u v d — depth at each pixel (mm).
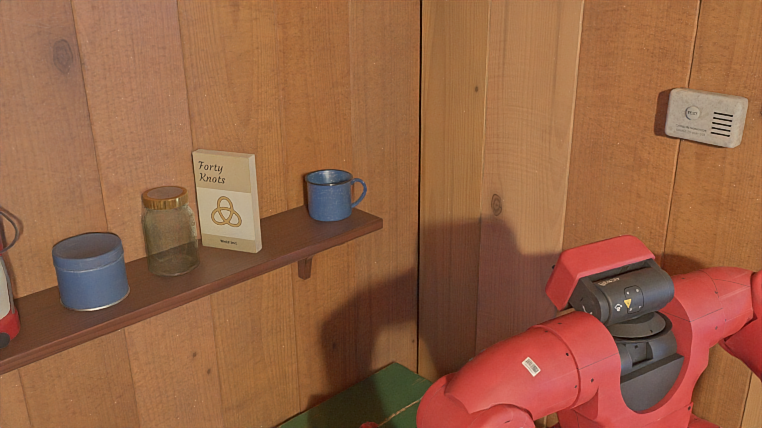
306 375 1660
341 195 1413
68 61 1114
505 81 1489
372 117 1586
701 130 1189
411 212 1760
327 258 1607
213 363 1465
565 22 1354
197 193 1293
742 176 1196
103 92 1164
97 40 1136
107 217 1228
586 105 1369
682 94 1197
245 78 1338
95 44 1135
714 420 1351
